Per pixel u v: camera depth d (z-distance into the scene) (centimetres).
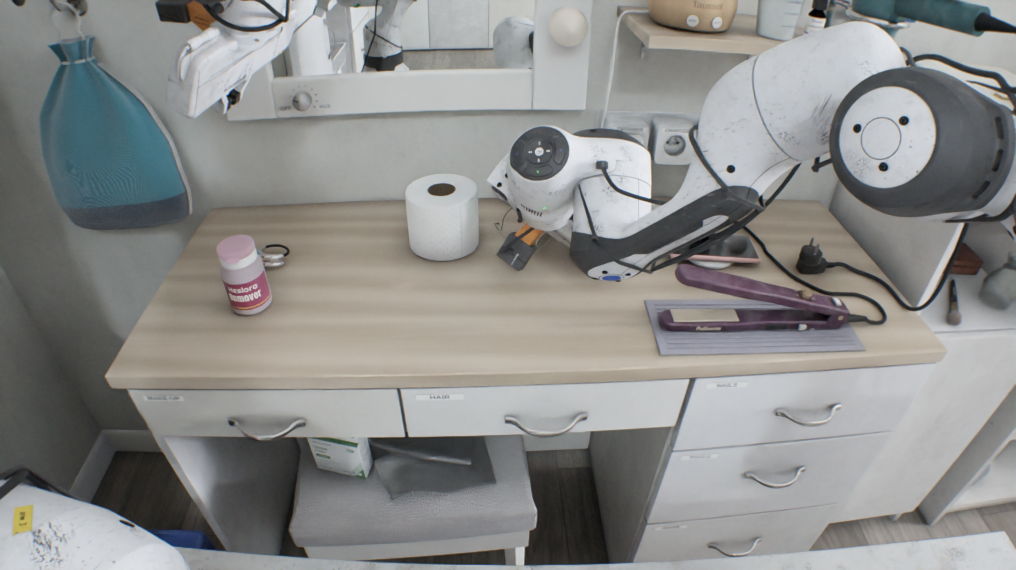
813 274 93.0
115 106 84.9
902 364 79.7
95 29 84.3
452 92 93.5
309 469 96.8
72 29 83.7
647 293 88.0
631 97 99.4
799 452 91.9
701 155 54.7
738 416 84.3
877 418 88.0
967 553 61.3
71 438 133.0
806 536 112.1
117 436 146.6
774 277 92.0
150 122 89.2
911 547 62.4
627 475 114.9
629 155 69.2
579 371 75.4
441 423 80.7
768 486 92.3
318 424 79.7
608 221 67.7
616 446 124.7
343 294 86.4
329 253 94.8
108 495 139.1
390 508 91.6
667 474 92.4
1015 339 93.7
